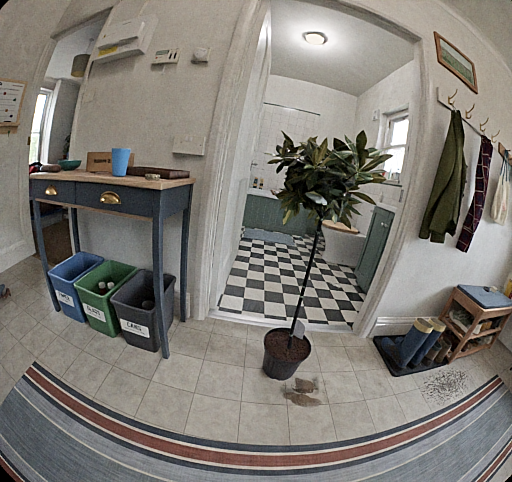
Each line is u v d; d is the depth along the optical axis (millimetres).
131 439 395
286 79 3115
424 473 241
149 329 770
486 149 702
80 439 282
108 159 710
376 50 1580
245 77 858
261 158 3589
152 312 739
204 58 714
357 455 442
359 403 708
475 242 991
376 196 2438
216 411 630
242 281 1675
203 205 942
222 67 753
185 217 910
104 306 743
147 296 1057
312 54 2147
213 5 613
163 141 864
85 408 416
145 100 793
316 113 3300
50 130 2589
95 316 766
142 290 1027
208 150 865
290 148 677
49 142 2689
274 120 3369
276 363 789
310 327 1253
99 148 860
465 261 1038
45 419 251
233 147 972
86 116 793
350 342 1142
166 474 314
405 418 574
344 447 489
